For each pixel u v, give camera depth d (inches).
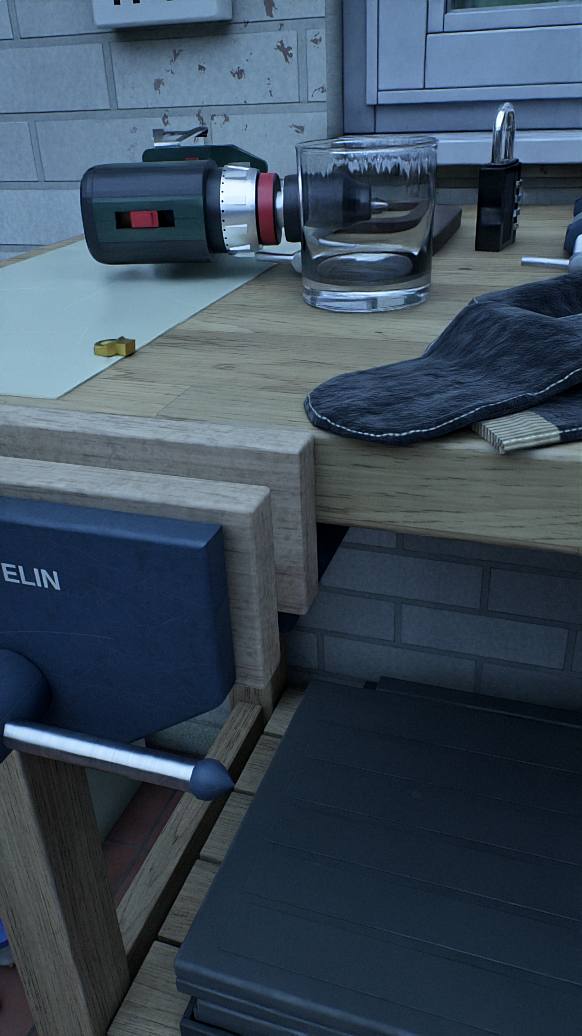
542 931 28.36
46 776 24.57
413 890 29.99
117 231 21.72
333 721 37.97
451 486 12.69
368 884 30.29
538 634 41.89
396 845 31.76
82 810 26.83
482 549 40.70
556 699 43.36
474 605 42.35
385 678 40.58
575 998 26.29
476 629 42.99
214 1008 28.29
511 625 42.17
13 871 26.05
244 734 43.43
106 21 33.66
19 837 25.02
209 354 16.82
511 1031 25.48
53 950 27.54
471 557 41.11
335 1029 26.75
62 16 35.47
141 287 22.36
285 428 13.23
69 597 11.71
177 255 22.09
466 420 12.28
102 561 11.17
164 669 11.75
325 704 39.10
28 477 11.95
